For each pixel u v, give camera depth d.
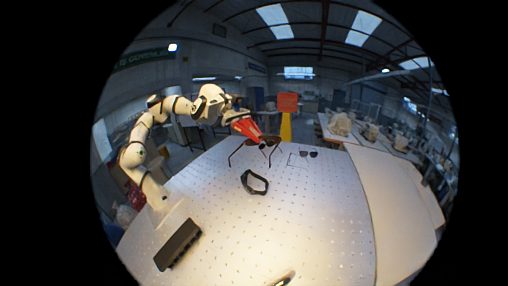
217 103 0.305
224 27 1.803
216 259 0.236
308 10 1.118
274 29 2.687
